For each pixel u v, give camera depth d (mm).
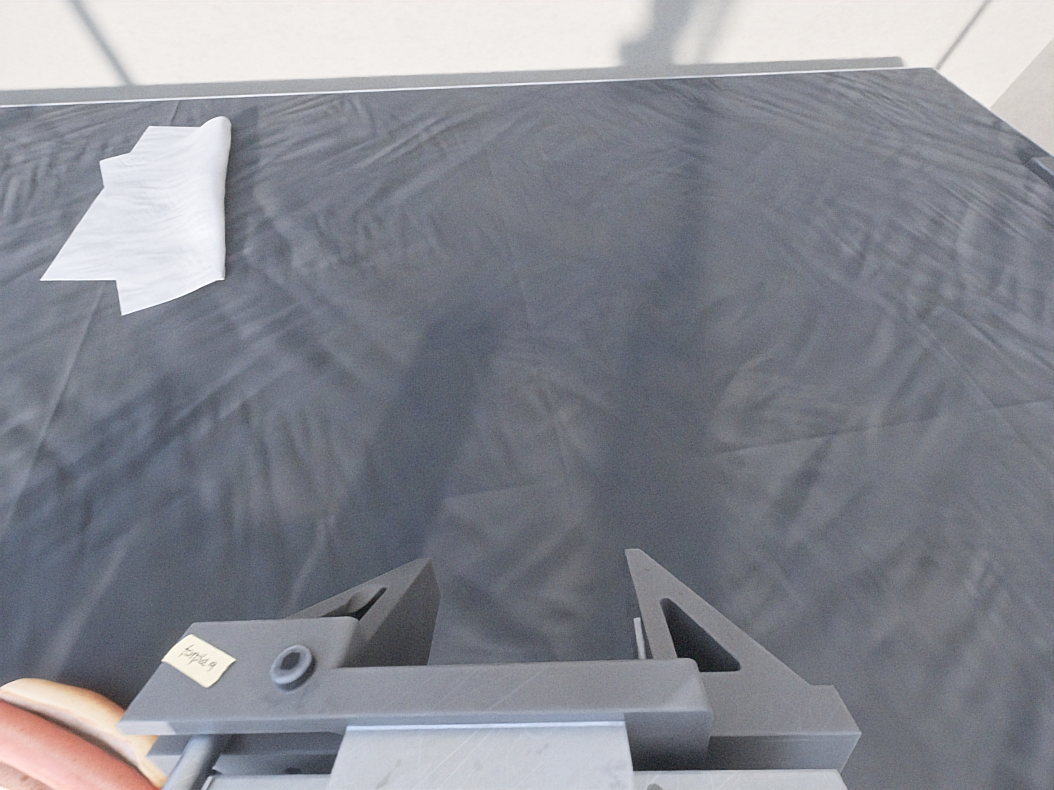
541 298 449
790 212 540
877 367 422
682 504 344
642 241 501
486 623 296
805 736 75
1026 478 368
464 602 302
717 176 572
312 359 399
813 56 840
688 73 827
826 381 411
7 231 466
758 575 319
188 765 62
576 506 339
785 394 401
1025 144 647
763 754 78
